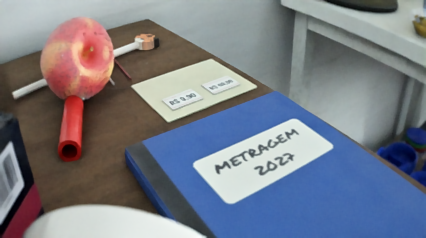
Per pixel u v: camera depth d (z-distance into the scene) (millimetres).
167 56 442
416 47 497
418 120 1679
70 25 320
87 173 268
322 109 1016
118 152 290
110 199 246
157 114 335
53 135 310
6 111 346
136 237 100
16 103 359
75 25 322
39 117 335
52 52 312
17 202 149
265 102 320
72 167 274
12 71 429
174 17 622
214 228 206
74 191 252
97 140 303
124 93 369
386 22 566
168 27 623
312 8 662
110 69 351
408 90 1422
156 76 398
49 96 369
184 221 211
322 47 907
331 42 924
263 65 800
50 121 329
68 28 318
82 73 321
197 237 110
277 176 241
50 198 245
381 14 604
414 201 212
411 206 208
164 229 106
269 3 740
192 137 280
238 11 700
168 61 430
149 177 243
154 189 234
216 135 282
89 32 330
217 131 286
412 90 1337
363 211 210
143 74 403
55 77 315
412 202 211
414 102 1343
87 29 328
